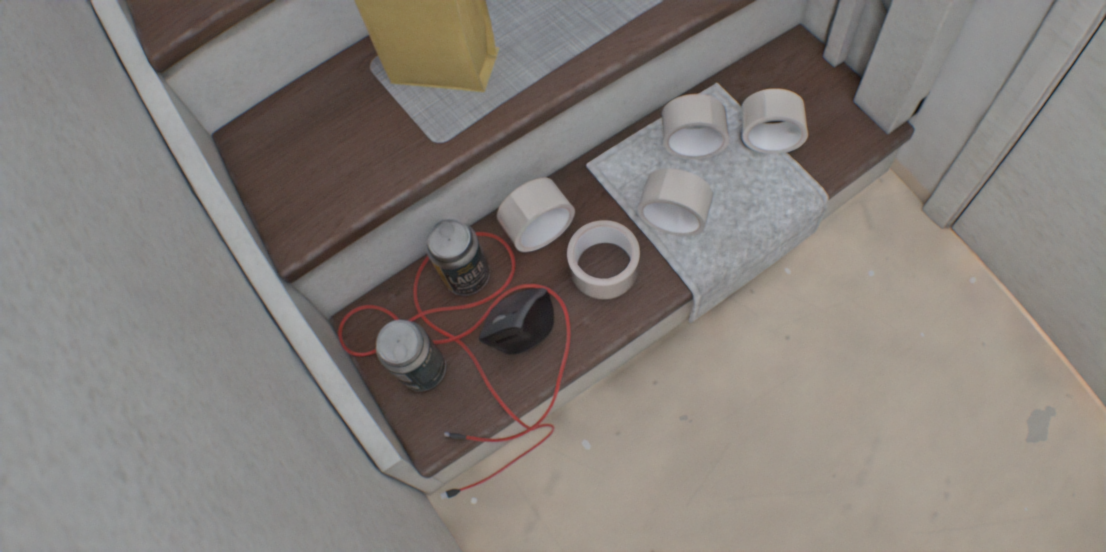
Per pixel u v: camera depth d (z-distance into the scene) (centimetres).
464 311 99.6
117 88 71.1
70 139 48.8
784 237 101.5
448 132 89.5
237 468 45.7
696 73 109.0
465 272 92.7
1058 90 80.0
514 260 101.6
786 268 117.5
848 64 111.8
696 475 105.3
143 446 34.7
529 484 107.0
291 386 73.5
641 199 96.2
